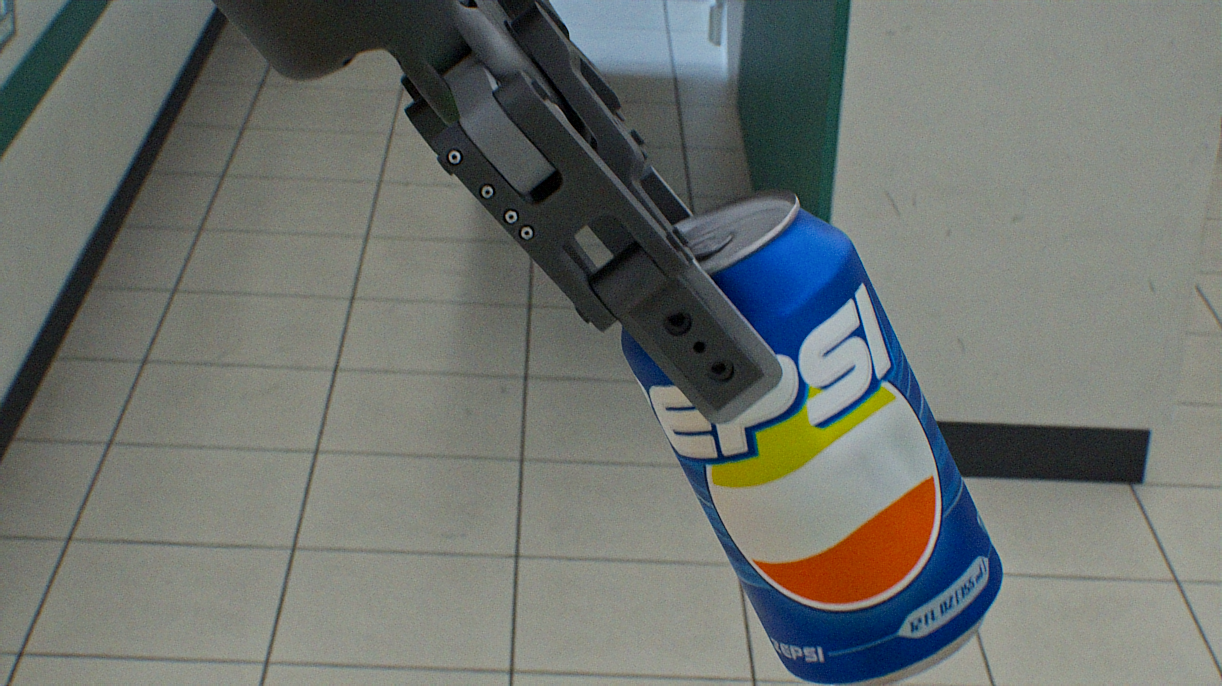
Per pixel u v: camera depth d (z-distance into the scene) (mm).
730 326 546
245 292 4003
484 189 495
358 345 3821
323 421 3549
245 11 521
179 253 4154
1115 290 3375
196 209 4363
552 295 4065
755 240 568
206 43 4842
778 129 3917
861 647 584
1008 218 3328
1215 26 3222
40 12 3316
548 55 534
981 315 3386
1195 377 3882
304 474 3383
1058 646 3043
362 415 3576
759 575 588
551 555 3197
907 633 582
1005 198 3316
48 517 3221
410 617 3023
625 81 5263
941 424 3454
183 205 4379
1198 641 3074
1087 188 3312
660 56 5462
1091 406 3447
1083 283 3369
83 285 3640
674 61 5430
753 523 578
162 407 3565
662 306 534
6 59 3120
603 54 5452
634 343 574
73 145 3588
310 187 4507
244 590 3065
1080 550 3293
